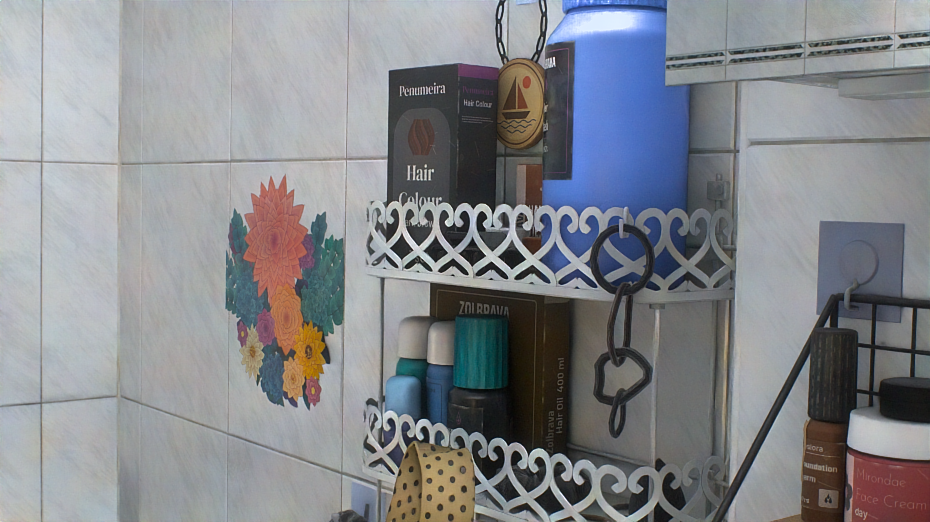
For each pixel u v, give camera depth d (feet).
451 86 3.241
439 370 3.308
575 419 3.285
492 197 3.322
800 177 2.363
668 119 2.730
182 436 5.152
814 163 2.337
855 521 2.009
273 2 4.502
